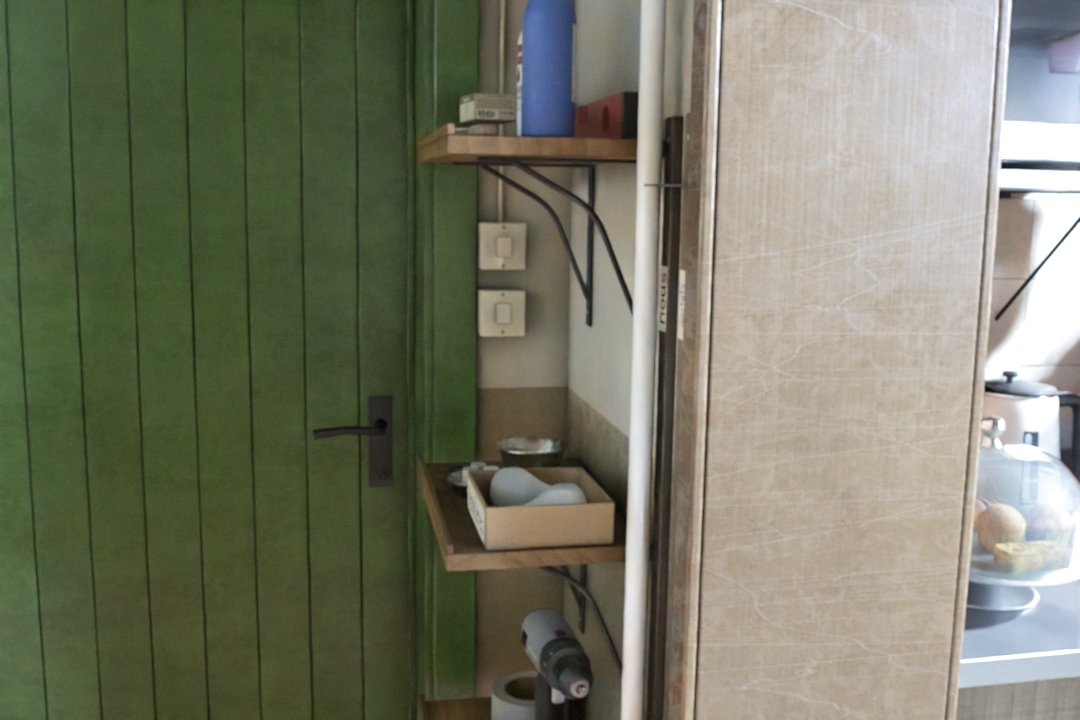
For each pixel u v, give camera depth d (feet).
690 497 3.466
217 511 5.931
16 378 5.623
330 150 5.756
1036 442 5.158
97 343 5.676
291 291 5.829
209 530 5.938
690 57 3.539
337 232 5.828
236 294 5.776
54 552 5.795
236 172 5.681
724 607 3.541
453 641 5.524
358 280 5.893
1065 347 5.969
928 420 3.582
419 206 5.485
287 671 6.144
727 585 3.531
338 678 6.209
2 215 5.489
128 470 5.805
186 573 5.949
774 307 3.415
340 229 5.829
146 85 5.529
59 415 5.693
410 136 5.729
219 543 5.960
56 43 5.415
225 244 5.726
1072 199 5.875
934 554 3.665
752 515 3.510
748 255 3.372
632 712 3.917
